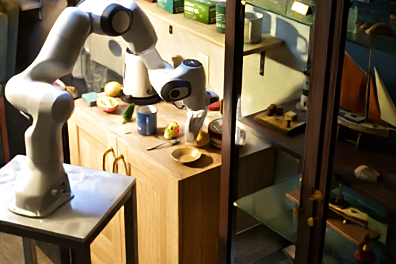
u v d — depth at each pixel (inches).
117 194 95.58
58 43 88.45
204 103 105.29
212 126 110.29
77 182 98.18
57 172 92.71
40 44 170.50
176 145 110.52
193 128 104.47
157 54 103.70
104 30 90.47
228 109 91.23
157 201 107.81
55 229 88.36
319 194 81.76
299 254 87.46
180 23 110.46
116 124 116.65
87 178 99.14
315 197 81.63
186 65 102.03
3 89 137.19
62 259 136.82
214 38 104.69
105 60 147.62
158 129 115.21
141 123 112.23
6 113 139.19
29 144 90.89
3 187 96.84
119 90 125.42
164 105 123.16
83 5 92.86
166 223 107.94
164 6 116.18
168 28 126.79
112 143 114.28
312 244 85.06
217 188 106.79
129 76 122.22
